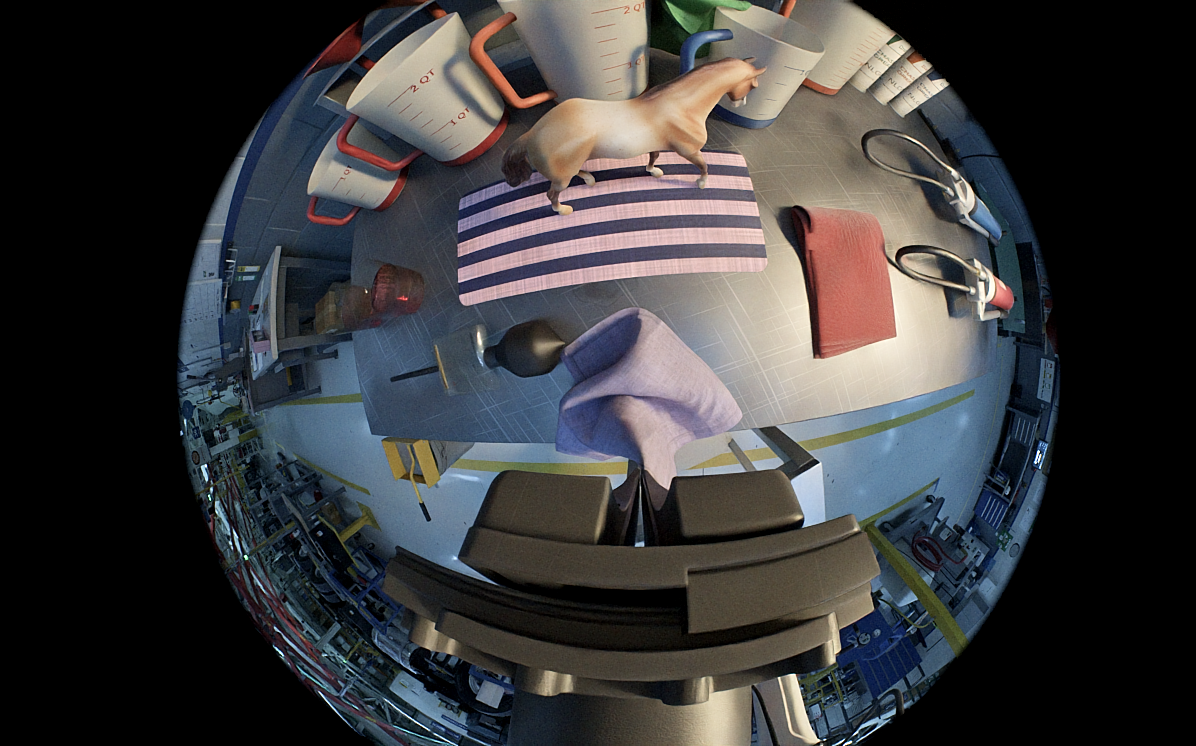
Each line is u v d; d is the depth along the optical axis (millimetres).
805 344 244
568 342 268
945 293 189
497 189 239
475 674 782
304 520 1012
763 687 101
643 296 253
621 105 109
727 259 235
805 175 203
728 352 255
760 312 244
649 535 73
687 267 241
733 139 205
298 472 1807
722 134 205
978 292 110
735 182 216
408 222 256
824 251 213
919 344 218
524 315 267
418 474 975
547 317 265
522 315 267
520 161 154
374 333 292
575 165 149
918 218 174
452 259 261
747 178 213
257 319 390
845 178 192
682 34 101
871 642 430
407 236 260
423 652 1564
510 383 282
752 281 239
